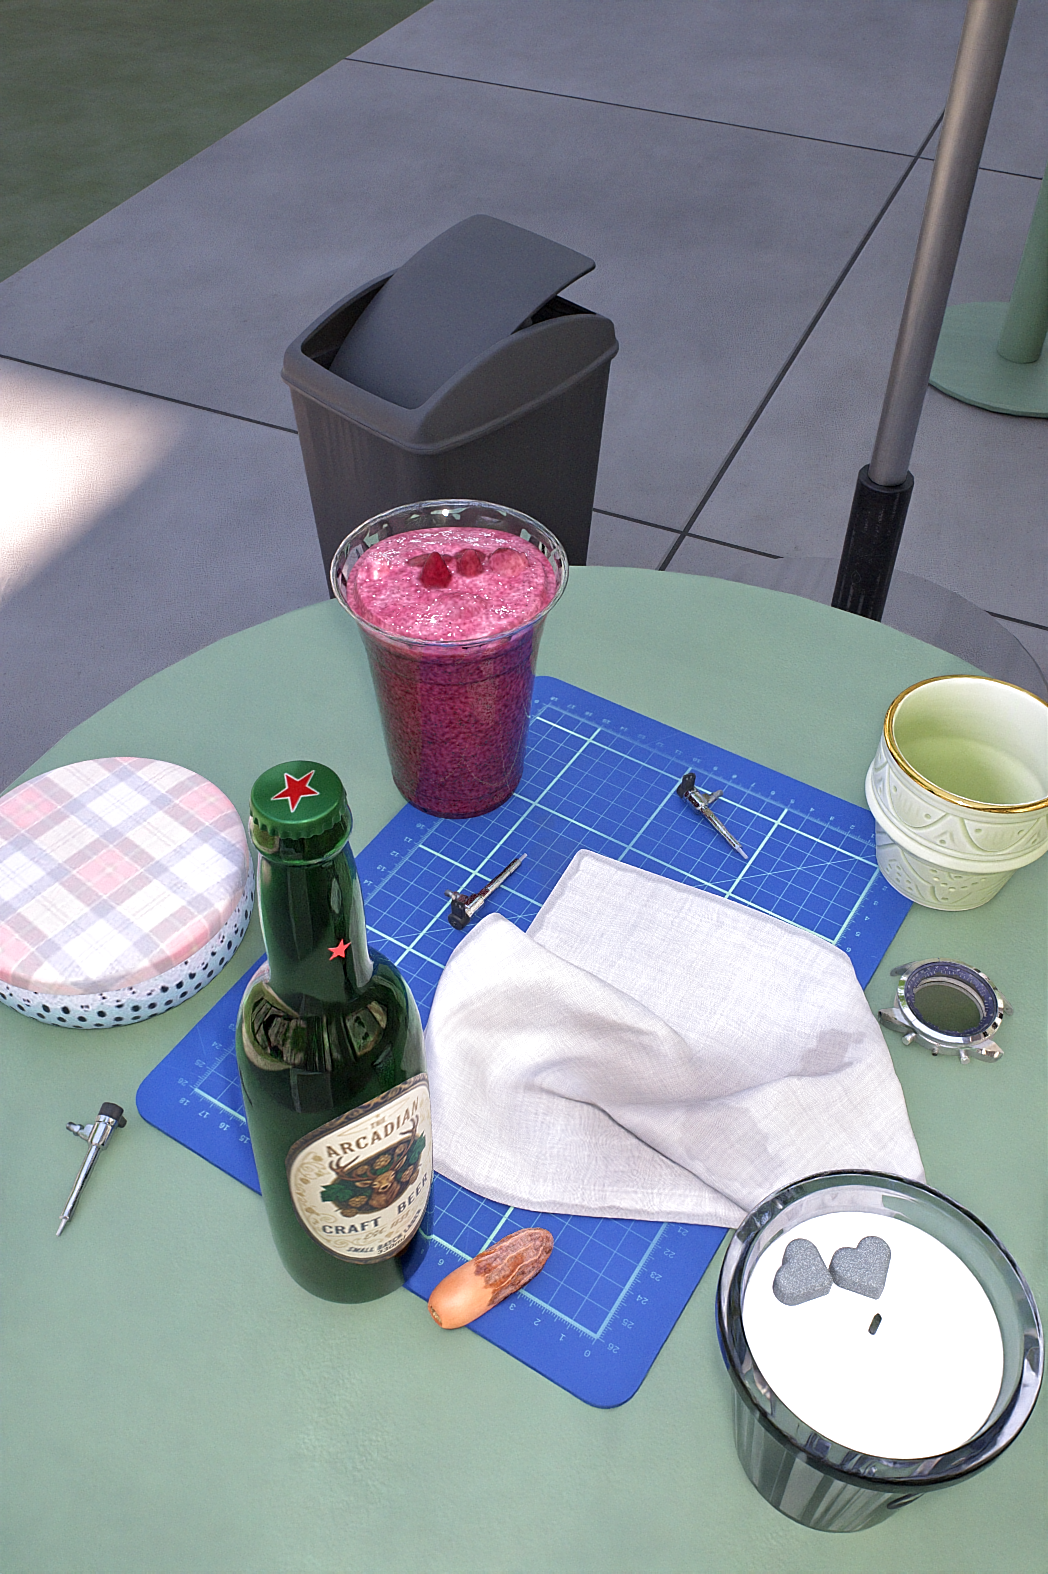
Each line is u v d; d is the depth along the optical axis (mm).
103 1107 521
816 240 2689
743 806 647
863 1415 378
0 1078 546
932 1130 533
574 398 1603
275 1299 485
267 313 2468
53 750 674
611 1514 437
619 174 2898
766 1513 438
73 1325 478
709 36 3496
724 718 693
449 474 1508
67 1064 551
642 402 2267
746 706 699
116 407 2246
